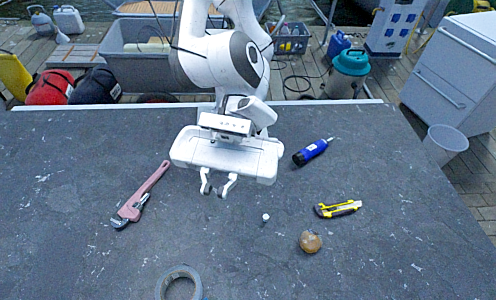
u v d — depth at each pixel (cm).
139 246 75.3
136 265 71.9
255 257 74.9
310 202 87.4
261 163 47.4
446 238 81.5
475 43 185.9
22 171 89.8
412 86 240.6
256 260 74.4
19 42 306.7
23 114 107.7
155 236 77.4
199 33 55.3
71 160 93.8
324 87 277.9
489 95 191.3
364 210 86.5
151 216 81.5
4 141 98.0
